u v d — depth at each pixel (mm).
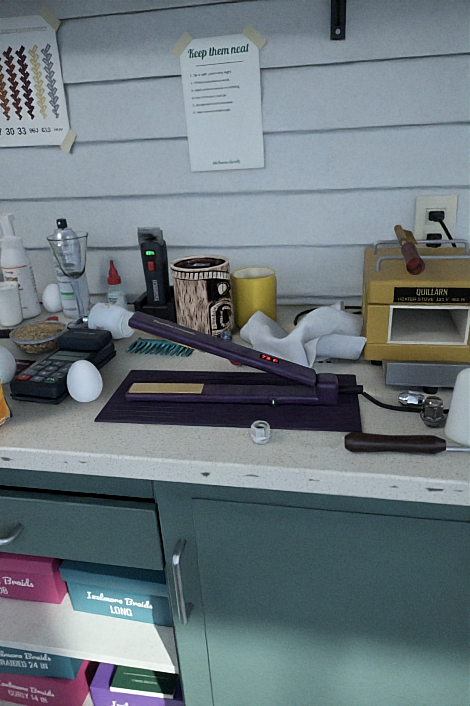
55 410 727
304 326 794
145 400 719
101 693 1080
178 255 1091
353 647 726
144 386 732
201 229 1054
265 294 930
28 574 975
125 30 938
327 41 881
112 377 812
